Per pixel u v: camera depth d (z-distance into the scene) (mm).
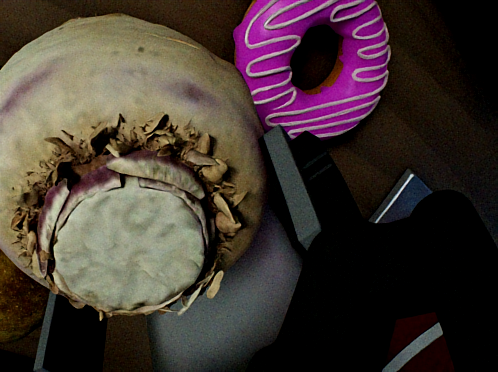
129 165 81
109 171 84
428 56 233
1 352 330
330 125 211
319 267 61
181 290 94
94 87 85
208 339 136
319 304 57
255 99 206
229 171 93
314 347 53
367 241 57
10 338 246
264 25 184
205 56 101
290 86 202
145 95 85
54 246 87
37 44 103
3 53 212
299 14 180
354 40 195
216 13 212
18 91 88
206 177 87
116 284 92
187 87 88
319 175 80
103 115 84
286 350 55
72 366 112
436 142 270
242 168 94
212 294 97
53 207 86
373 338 62
